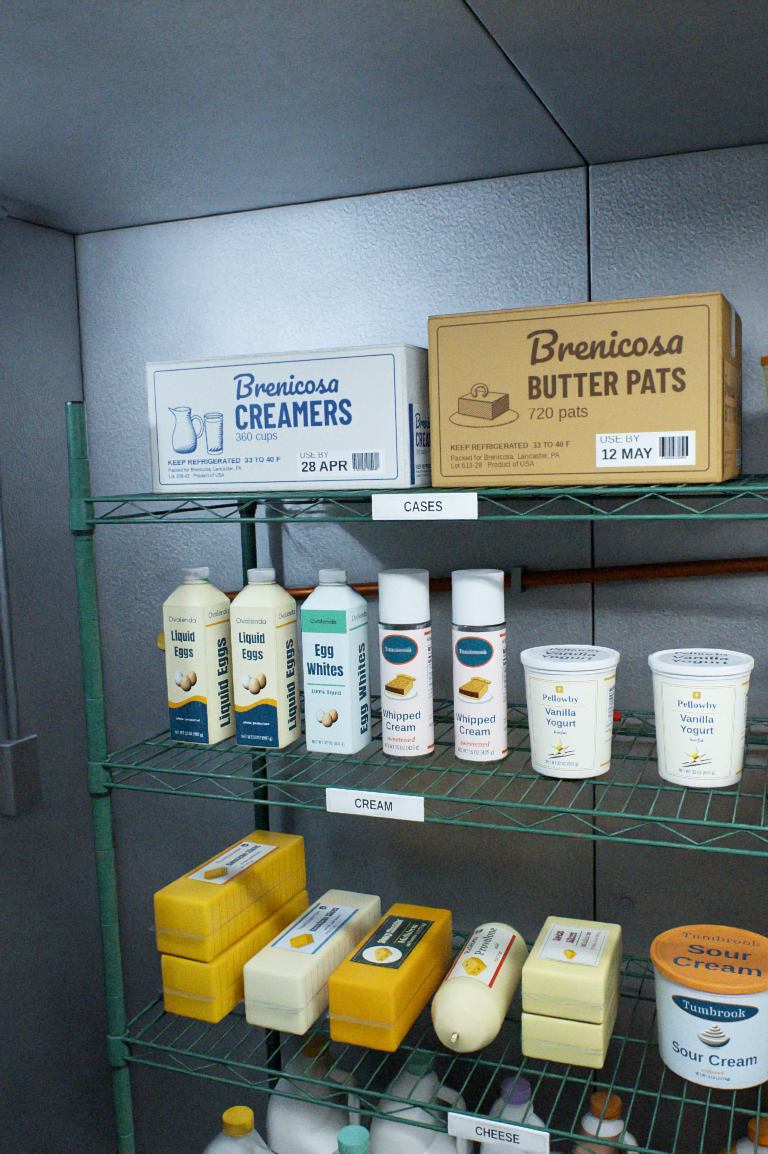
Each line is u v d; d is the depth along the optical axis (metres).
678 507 1.495
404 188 1.591
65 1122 1.828
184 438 1.323
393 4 0.936
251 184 1.538
